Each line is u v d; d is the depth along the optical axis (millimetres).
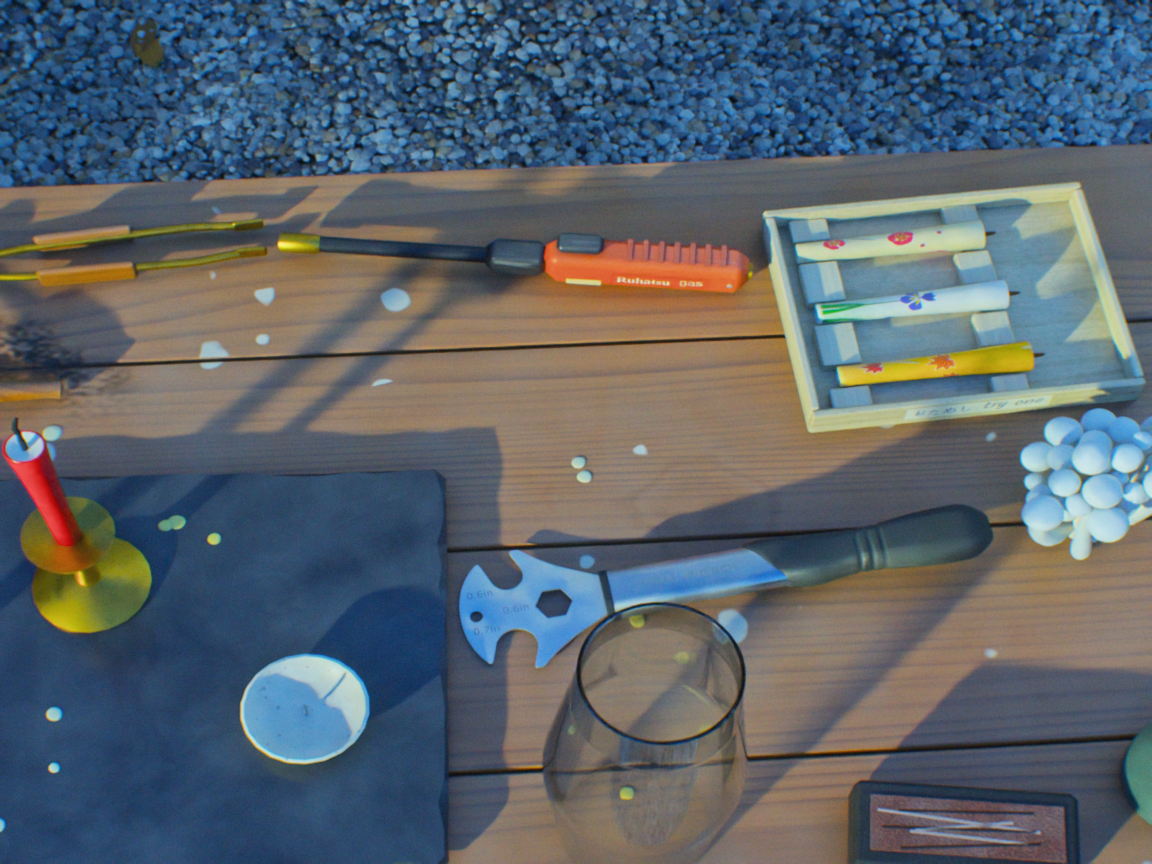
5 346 1104
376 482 1058
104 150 2109
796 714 1014
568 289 1130
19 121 2134
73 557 967
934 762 1004
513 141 2129
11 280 1116
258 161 2108
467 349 1113
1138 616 1044
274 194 1156
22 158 2104
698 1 2225
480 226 1149
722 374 1106
